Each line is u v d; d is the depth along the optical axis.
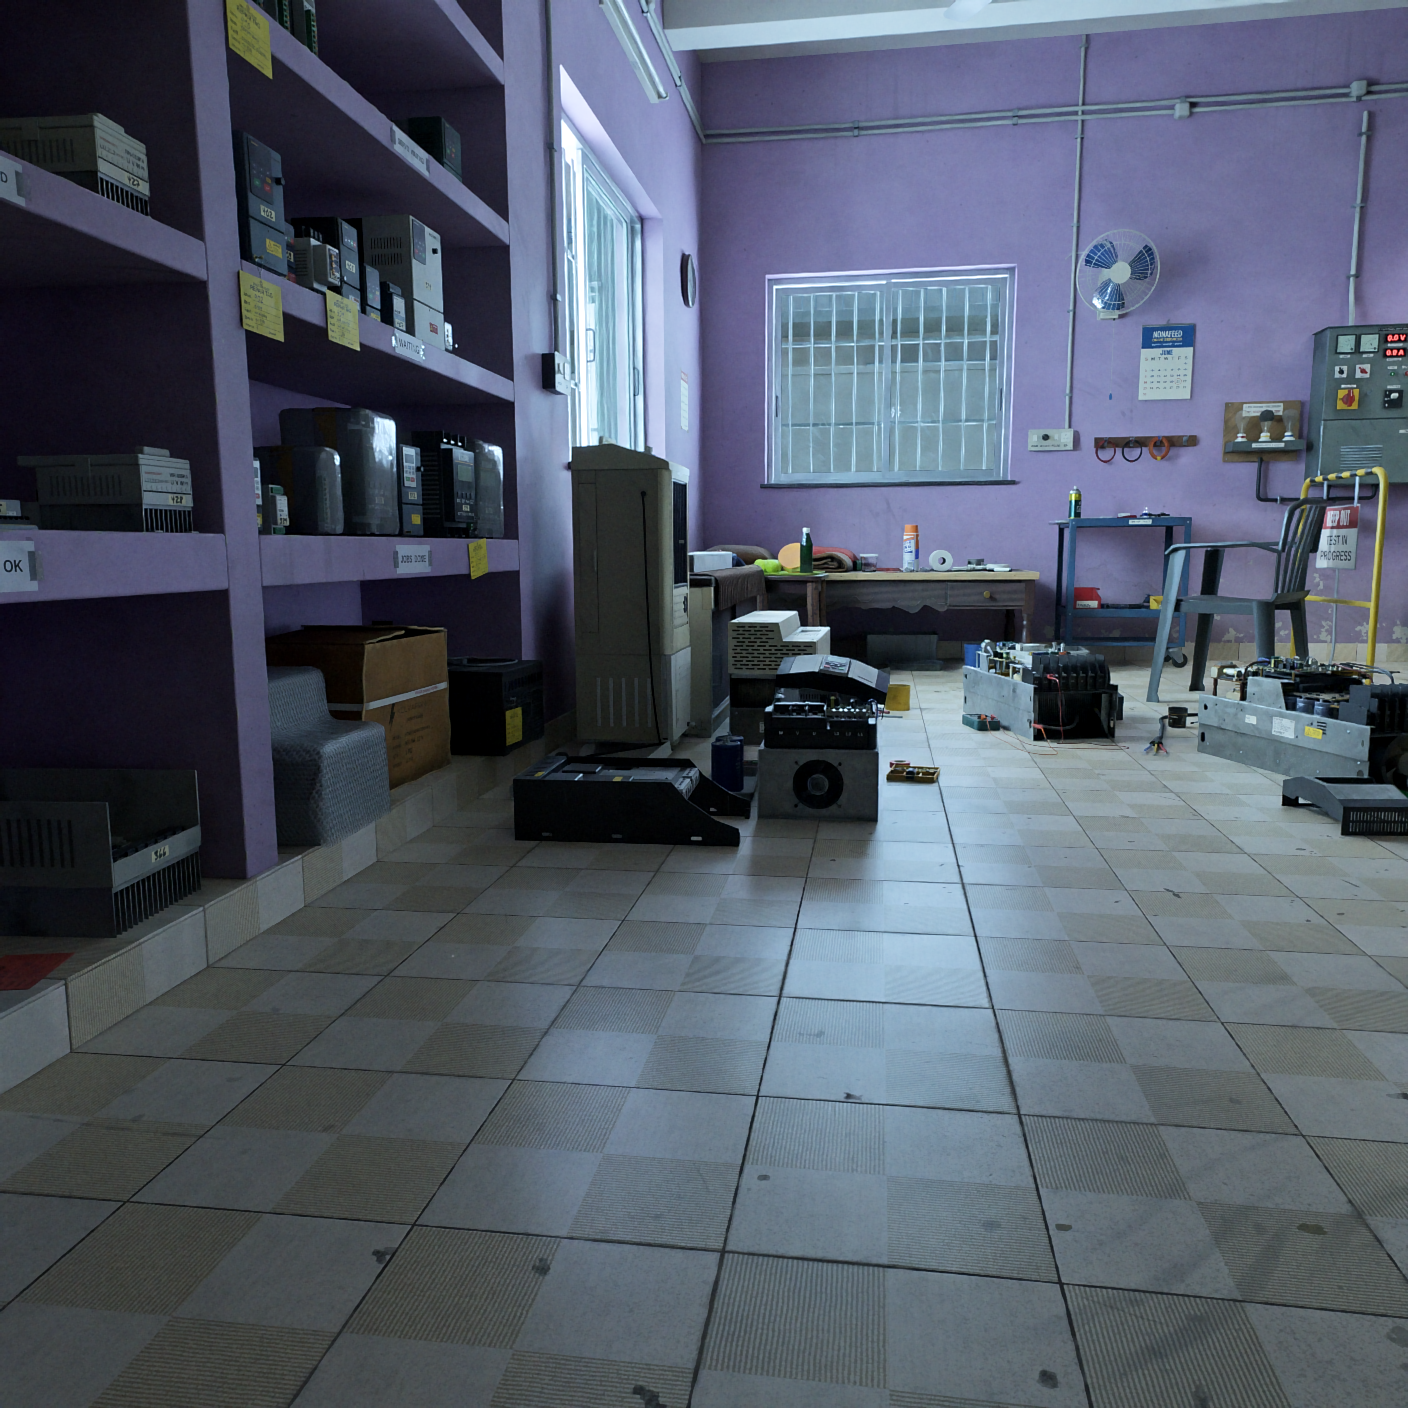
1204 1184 1.173
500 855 2.433
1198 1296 1.000
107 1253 1.072
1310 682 3.231
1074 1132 1.276
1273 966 1.774
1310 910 2.044
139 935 1.650
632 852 2.450
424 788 2.643
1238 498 6.294
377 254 2.672
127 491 1.682
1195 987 1.691
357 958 1.828
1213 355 6.213
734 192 6.474
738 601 4.396
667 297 5.528
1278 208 6.068
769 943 1.883
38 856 1.628
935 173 6.299
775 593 5.927
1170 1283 1.018
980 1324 0.964
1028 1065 1.439
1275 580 4.425
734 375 6.615
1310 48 5.944
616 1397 0.884
